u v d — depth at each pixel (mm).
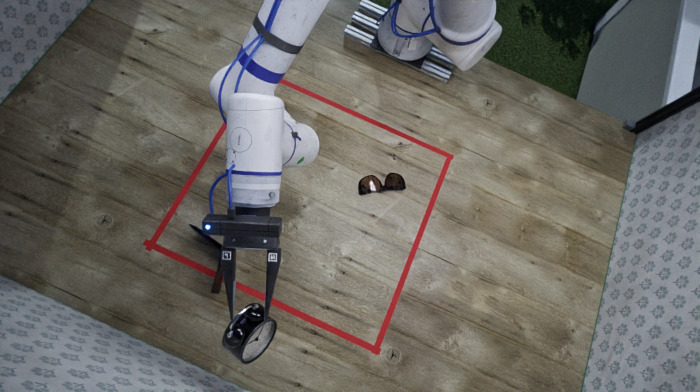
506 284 1157
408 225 1171
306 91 1257
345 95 1271
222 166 1150
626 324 1044
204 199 1115
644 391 907
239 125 643
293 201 1147
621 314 1076
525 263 1183
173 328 1008
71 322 876
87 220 1058
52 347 693
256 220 625
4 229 1025
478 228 1197
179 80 1212
